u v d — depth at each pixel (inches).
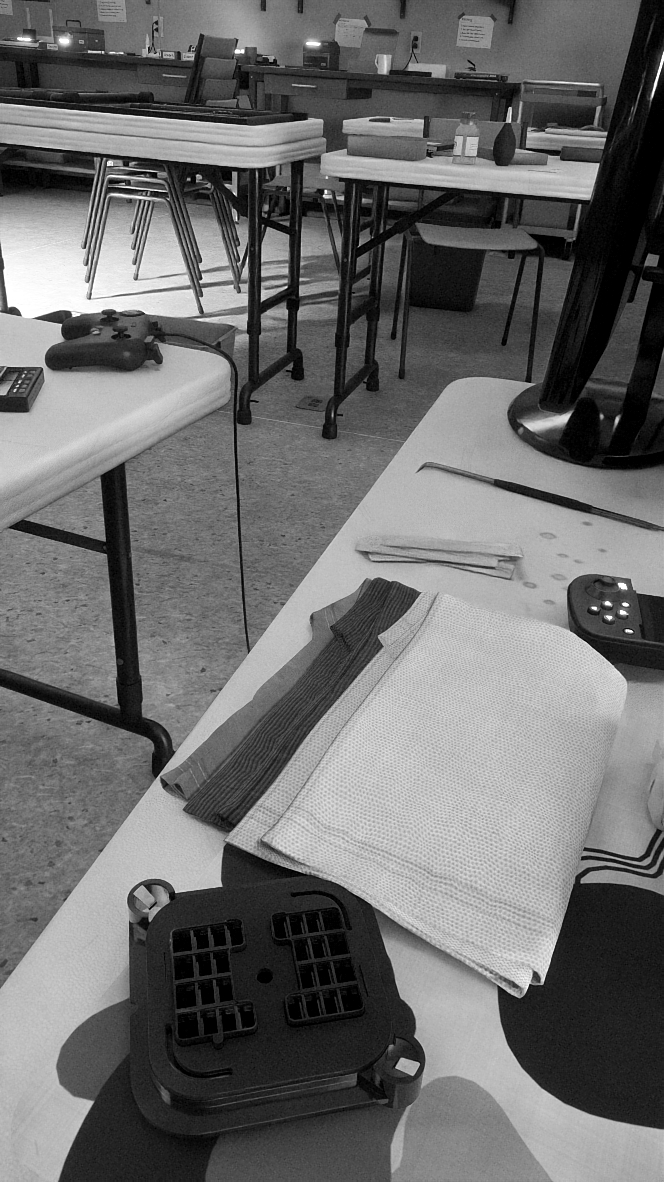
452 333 144.80
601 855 15.71
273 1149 11.19
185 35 235.98
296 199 104.75
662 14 21.39
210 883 14.68
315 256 196.98
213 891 13.78
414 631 19.70
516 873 14.44
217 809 15.52
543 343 142.37
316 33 226.37
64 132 91.12
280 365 110.04
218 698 19.22
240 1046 11.43
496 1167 11.16
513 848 14.80
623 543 26.80
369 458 95.94
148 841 15.55
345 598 22.32
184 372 39.05
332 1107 11.05
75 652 61.74
